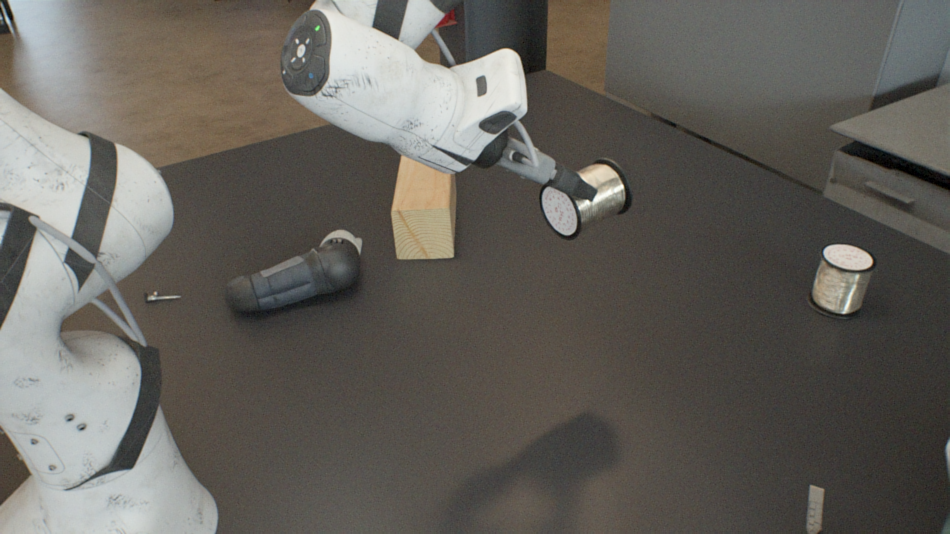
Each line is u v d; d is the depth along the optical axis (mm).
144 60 4271
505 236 1156
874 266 925
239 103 3658
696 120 2084
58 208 507
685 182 1291
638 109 2669
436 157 643
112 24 4936
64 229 506
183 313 1011
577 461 775
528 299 1016
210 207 1262
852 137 1353
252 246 1152
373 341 950
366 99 573
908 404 831
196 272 1095
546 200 806
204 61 4226
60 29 4868
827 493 733
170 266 1110
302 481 763
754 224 1166
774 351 912
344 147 1452
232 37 4609
